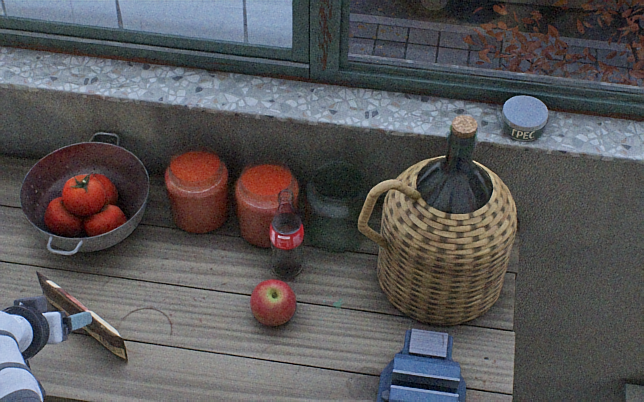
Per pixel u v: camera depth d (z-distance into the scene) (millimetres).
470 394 1522
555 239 1774
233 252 1683
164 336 1579
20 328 1251
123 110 1697
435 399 1389
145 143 1750
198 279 1648
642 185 1644
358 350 1568
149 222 1720
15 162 1801
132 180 1778
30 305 1356
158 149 1756
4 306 1610
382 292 1636
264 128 1678
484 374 1544
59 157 1707
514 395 2167
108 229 1645
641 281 1823
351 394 1519
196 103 1616
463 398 1504
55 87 1635
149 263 1666
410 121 1597
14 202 1744
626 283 1834
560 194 1688
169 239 1698
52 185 1717
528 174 1665
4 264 1661
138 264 1665
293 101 1622
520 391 2152
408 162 1686
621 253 1775
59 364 1545
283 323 1580
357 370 1545
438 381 1417
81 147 1713
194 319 1599
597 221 1723
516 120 1555
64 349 1562
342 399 1514
